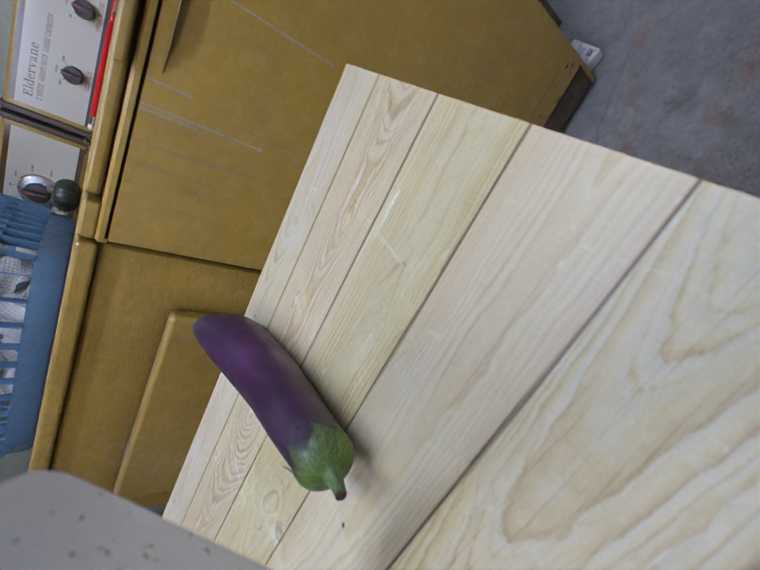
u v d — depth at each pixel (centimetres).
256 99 57.8
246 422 33.2
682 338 11.1
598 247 13.2
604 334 12.7
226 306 76.7
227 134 58.4
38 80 84.9
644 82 85.8
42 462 74.2
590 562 12.0
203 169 59.5
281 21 53.9
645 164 12.5
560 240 14.3
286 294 31.0
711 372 10.5
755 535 9.4
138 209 58.1
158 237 61.7
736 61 73.9
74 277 59.1
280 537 26.2
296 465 18.2
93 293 62.9
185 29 49.3
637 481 11.4
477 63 72.9
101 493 8.6
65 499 8.0
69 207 82.9
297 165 66.5
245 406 33.8
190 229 63.5
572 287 13.7
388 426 19.8
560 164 14.8
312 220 29.5
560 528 12.8
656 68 84.4
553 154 15.0
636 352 11.9
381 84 25.0
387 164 23.2
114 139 55.9
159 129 53.8
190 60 51.3
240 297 77.2
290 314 29.9
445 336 17.8
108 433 79.5
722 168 73.1
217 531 34.5
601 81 93.3
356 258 24.2
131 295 66.2
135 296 66.6
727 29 75.7
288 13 53.8
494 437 15.2
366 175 24.8
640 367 11.8
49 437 72.0
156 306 69.5
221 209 64.2
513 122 16.7
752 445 9.7
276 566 26.0
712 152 74.6
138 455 82.1
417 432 18.2
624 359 12.1
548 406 13.7
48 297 66.4
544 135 15.5
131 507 8.6
